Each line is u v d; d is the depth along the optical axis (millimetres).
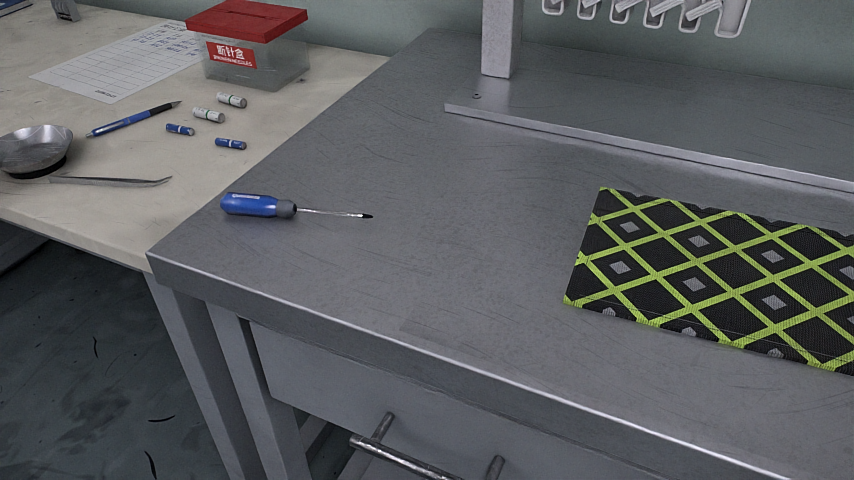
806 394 420
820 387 424
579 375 438
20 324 1633
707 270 513
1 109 924
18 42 1135
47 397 1447
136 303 1683
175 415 1398
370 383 570
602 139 680
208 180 757
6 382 1484
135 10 1268
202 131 854
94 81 992
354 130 722
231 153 806
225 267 539
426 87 805
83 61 1057
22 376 1497
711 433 399
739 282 501
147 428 1373
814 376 432
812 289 492
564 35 907
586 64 847
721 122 688
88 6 1283
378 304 499
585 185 621
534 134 703
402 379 545
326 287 516
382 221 584
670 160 653
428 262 537
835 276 503
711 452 389
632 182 623
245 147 811
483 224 576
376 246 556
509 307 492
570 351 455
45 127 817
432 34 948
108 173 776
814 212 576
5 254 1633
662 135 670
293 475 803
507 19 743
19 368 1517
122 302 1688
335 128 727
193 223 590
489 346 461
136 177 767
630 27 860
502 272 524
